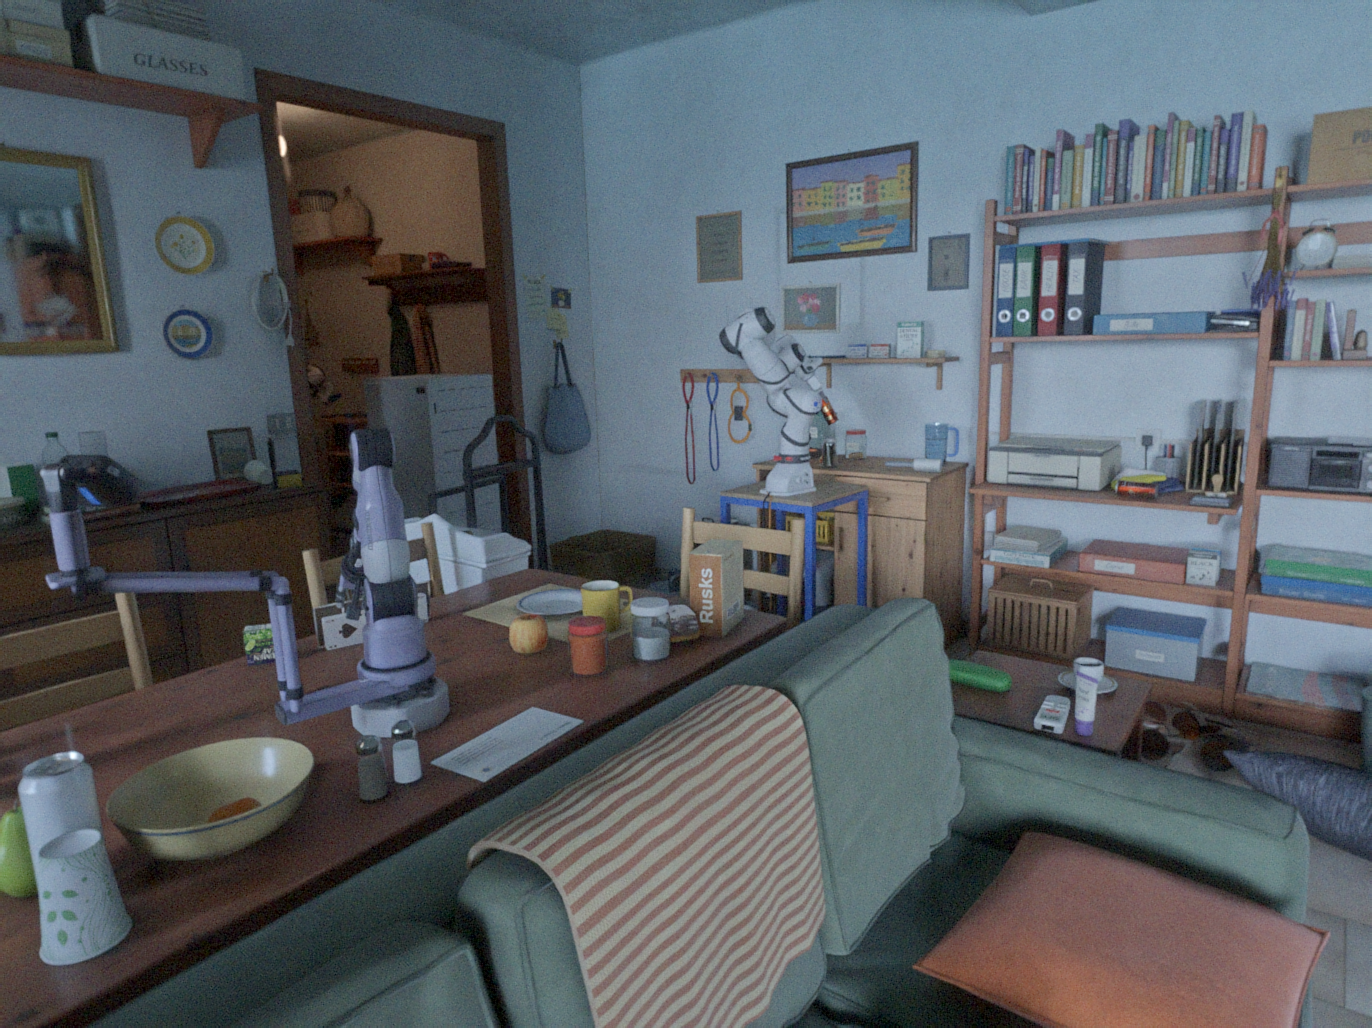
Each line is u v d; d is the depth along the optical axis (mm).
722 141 4145
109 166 2909
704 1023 908
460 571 2378
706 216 4252
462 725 1397
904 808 1368
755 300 4190
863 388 3937
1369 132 2526
